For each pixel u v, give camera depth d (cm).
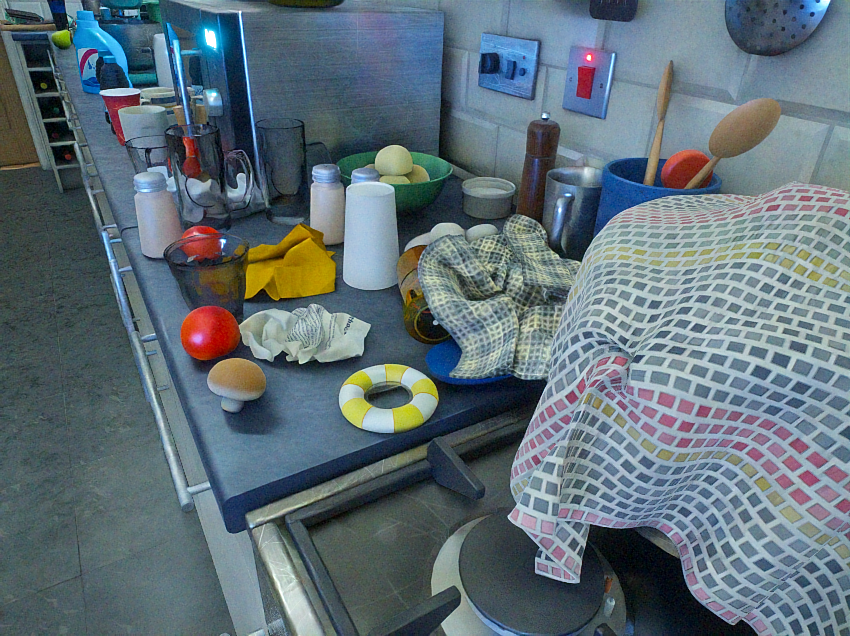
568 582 37.3
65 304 248.7
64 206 348.2
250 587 61.9
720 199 45.9
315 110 97.3
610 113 80.4
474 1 99.6
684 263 34.5
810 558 33.1
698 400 29.3
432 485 48.4
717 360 29.2
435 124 110.1
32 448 174.7
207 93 92.0
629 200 62.7
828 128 58.2
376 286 73.3
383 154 91.0
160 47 143.7
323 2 95.6
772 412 29.9
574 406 33.6
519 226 80.5
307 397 54.7
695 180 60.5
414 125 108.0
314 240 76.3
